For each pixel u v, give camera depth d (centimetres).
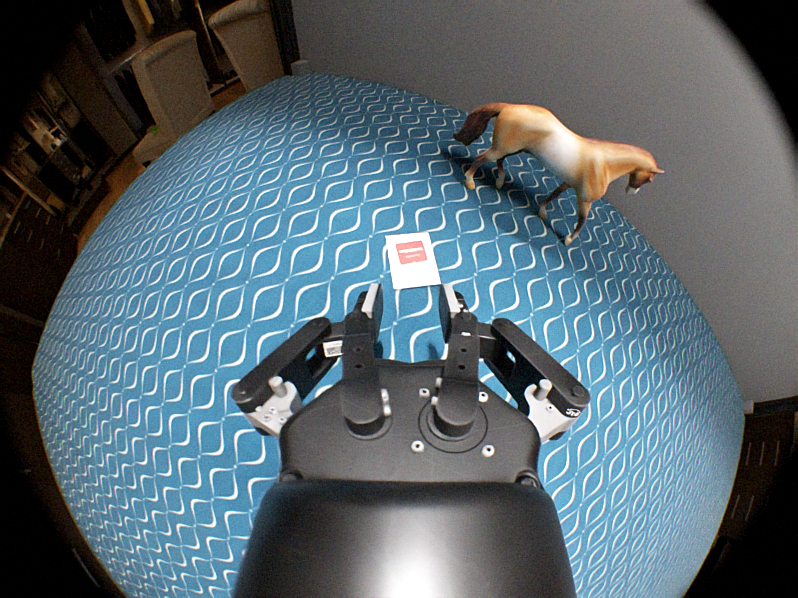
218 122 32.1
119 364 14.9
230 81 178.7
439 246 23.2
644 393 18.6
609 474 15.0
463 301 13.4
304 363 9.2
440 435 5.7
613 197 28.9
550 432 6.0
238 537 11.0
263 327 18.9
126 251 20.2
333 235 22.8
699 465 12.8
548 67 19.8
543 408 6.8
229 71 180.5
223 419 15.5
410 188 25.9
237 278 20.4
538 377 7.6
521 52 20.1
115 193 114.2
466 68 27.3
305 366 9.3
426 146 29.4
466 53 24.8
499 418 6.1
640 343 21.0
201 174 25.9
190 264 20.5
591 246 25.7
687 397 18.1
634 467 15.0
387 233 23.3
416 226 23.9
